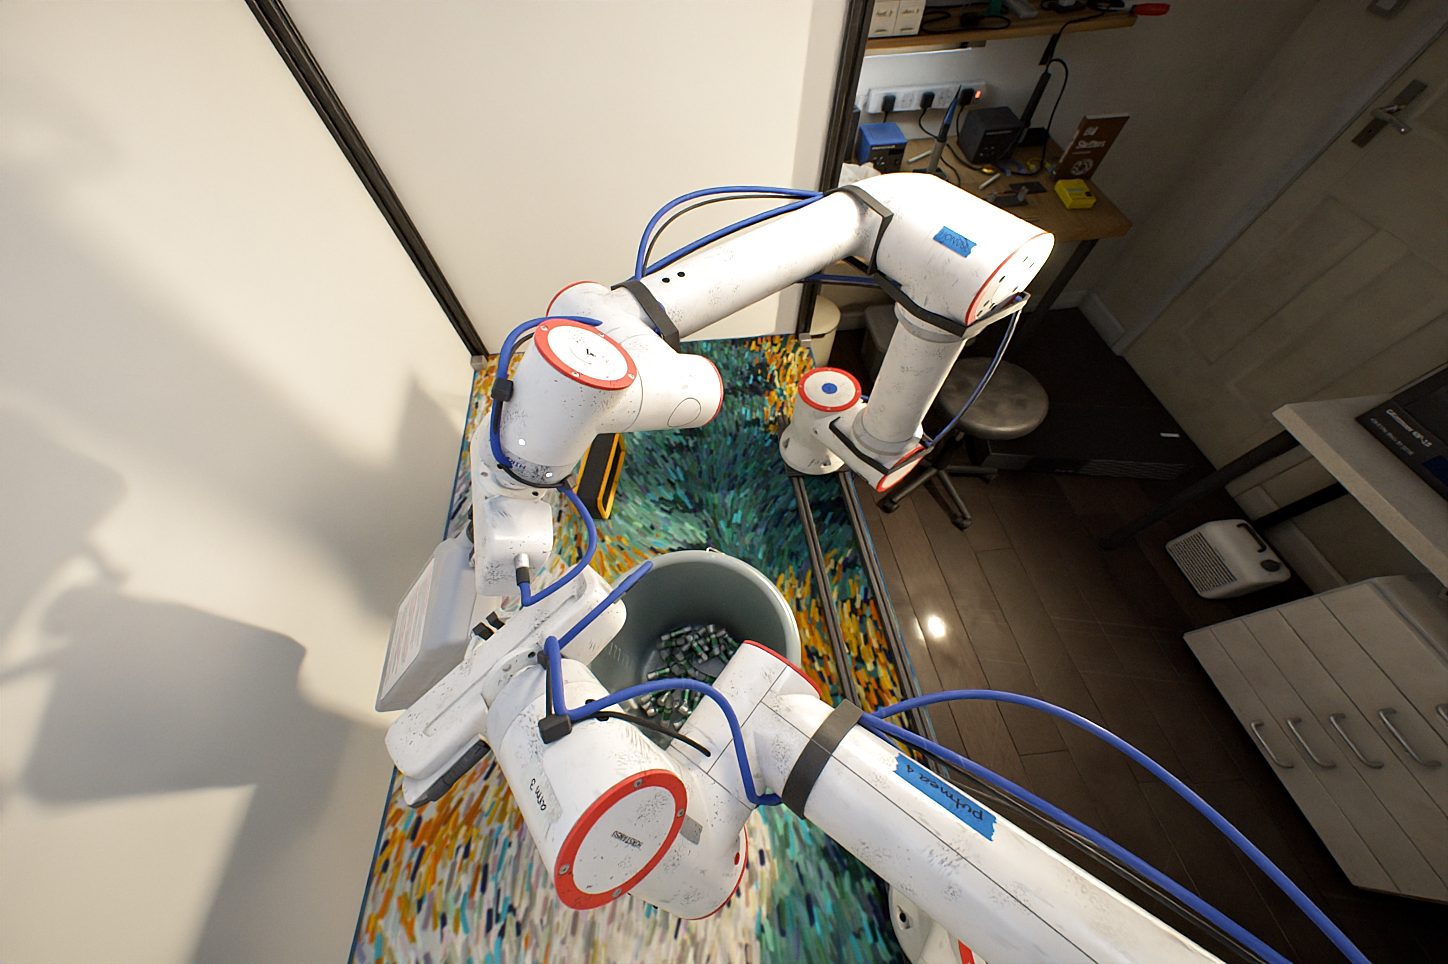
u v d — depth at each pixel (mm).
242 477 631
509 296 1218
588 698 370
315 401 761
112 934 481
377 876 788
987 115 1715
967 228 577
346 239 886
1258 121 1883
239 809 596
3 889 418
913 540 1942
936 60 1668
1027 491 2067
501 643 464
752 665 436
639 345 494
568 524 1093
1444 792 1203
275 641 653
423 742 414
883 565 1885
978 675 1687
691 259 571
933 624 1772
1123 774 1555
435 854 800
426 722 430
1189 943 314
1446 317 1516
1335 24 1685
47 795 443
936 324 643
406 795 401
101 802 477
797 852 802
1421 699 1208
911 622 1774
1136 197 2194
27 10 502
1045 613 1801
